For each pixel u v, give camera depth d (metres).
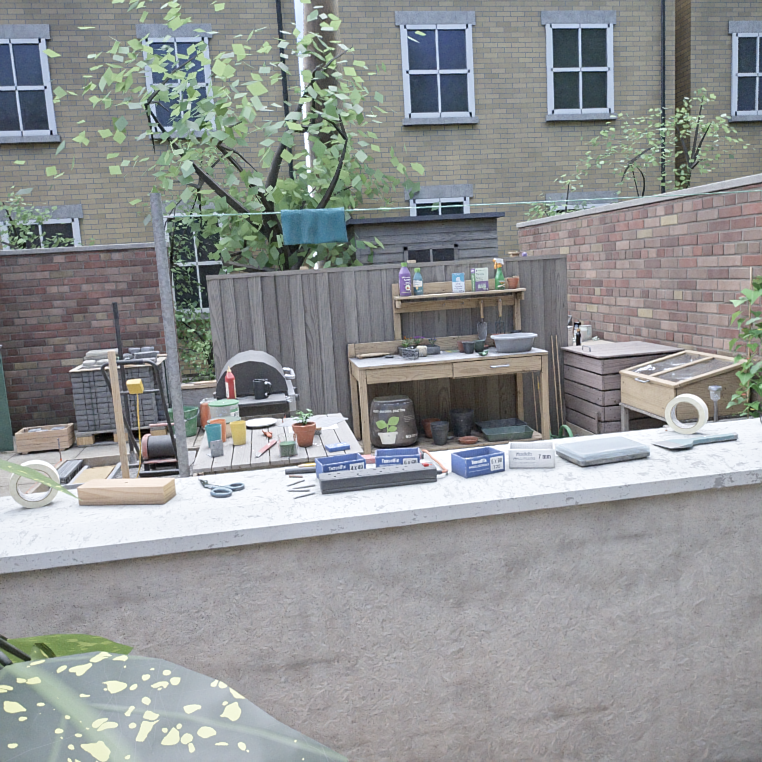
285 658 1.674
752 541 1.846
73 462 5.649
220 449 3.204
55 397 7.435
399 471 1.735
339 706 1.713
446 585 1.719
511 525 1.722
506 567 1.741
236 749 0.179
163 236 2.775
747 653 1.889
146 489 1.705
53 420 7.465
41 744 0.165
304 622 1.669
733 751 1.928
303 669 1.688
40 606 1.561
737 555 1.844
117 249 7.342
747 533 1.842
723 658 1.879
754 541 1.848
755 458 1.829
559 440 2.081
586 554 1.770
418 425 5.399
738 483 1.778
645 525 1.788
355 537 1.662
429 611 1.719
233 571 1.623
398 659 1.722
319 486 1.776
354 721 1.725
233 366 4.120
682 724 1.887
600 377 4.914
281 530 1.595
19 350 7.313
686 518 1.804
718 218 4.552
